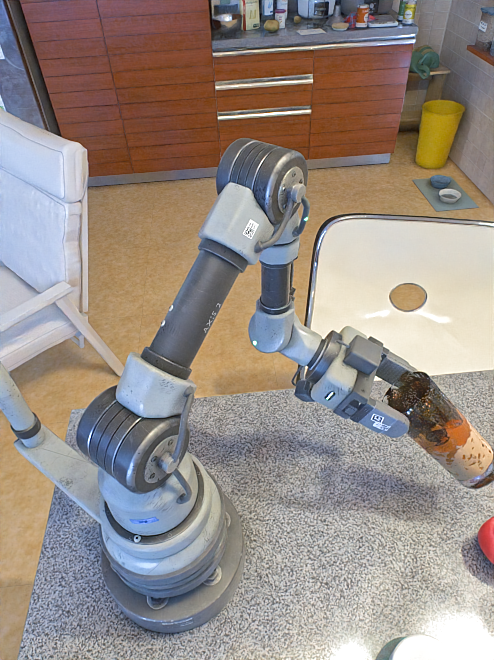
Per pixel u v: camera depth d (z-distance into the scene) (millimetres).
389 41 2776
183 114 2976
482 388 796
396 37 2787
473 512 646
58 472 553
